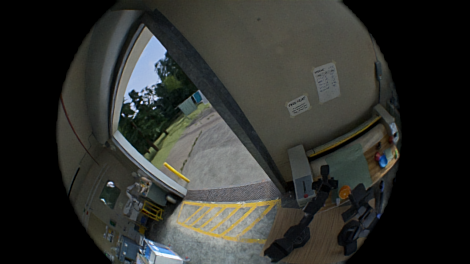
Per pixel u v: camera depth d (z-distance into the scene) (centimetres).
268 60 60.3
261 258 84.4
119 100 113.5
